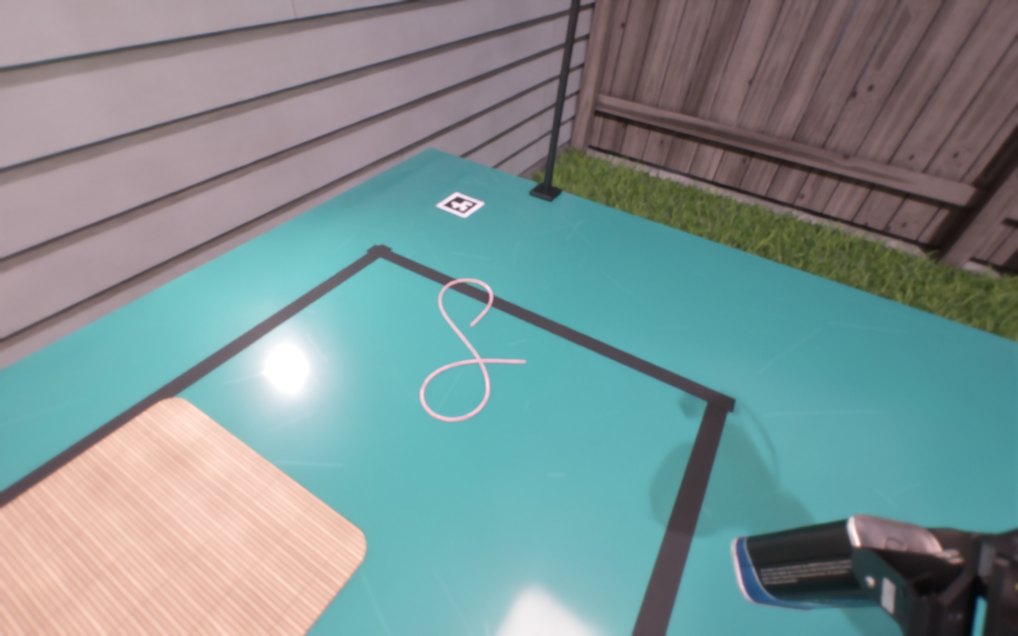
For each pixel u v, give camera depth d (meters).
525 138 2.555
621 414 0.692
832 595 0.315
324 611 0.484
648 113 2.852
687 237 1.074
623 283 0.930
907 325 0.887
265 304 0.820
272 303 0.823
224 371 0.706
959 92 2.136
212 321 0.782
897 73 2.212
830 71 2.336
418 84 1.682
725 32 2.481
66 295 1.012
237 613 0.474
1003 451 0.686
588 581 0.520
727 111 2.659
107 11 0.889
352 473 0.597
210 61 1.079
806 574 0.328
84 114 0.920
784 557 0.346
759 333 0.844
